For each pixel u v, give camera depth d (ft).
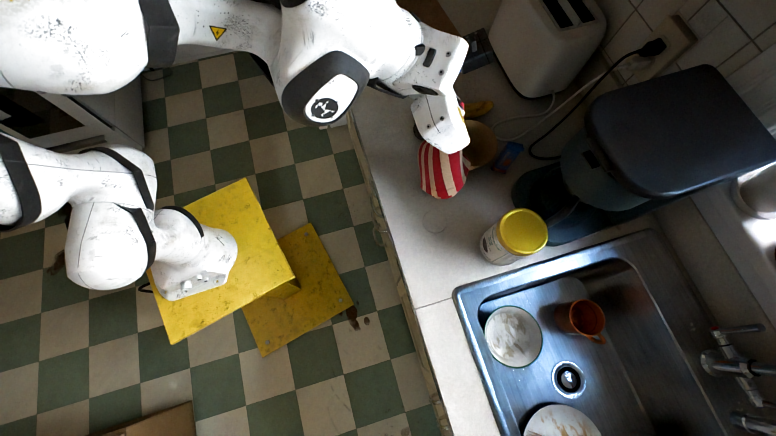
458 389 2.134
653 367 2.455
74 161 1.500
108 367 4.872
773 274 1.754
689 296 2.326
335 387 4.797
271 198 5.776
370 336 5.031
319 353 4.948
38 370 4.853
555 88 2.785
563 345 2.804
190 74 6.666
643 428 2.601
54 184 1.369
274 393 4.768
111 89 0.968
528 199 2.449
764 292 1.958
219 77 6.643
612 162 1.540
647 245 2.449
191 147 6.108
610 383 2.708
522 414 2.632
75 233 1.582
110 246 1.602
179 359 4.913
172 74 6.665
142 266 1.750
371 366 4.892
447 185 2.257
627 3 2.334
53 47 0.780
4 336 5.007
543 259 2.419
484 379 2.142
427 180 2.403
